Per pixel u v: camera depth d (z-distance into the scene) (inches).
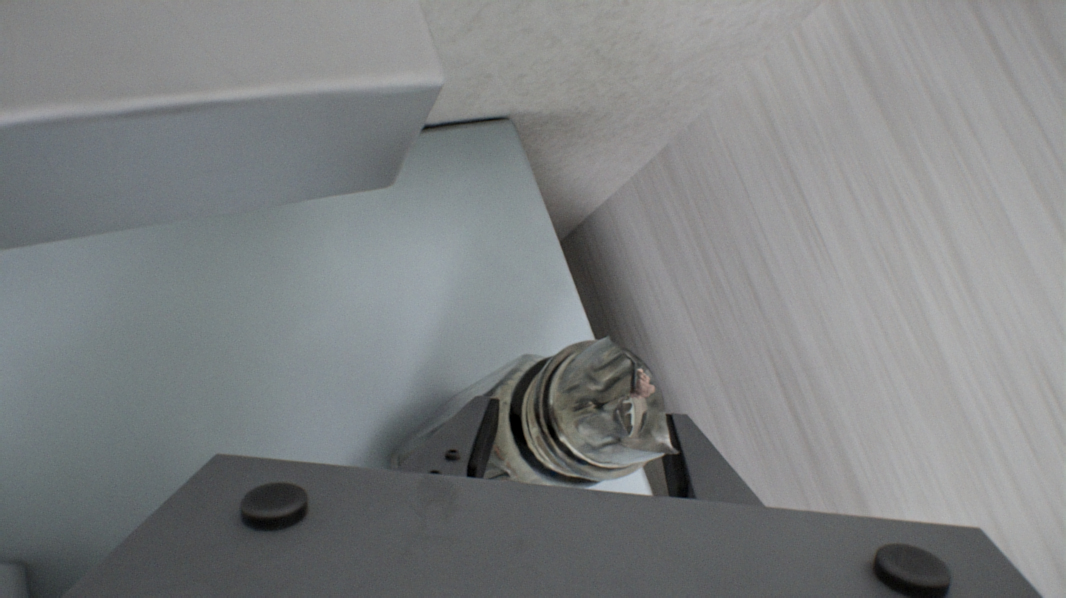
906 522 2.92
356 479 3.01
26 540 7.76
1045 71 9.31
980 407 11.07
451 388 10.01
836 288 12.87
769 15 11.63
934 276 11.24
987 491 11.28
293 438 9.05
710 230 15.32
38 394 8.19
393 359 9.83
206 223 9.45
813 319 13.48
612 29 10.37
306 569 2.43
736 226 14.64
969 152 10.36
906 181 11.28
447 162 11.06
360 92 3.29
